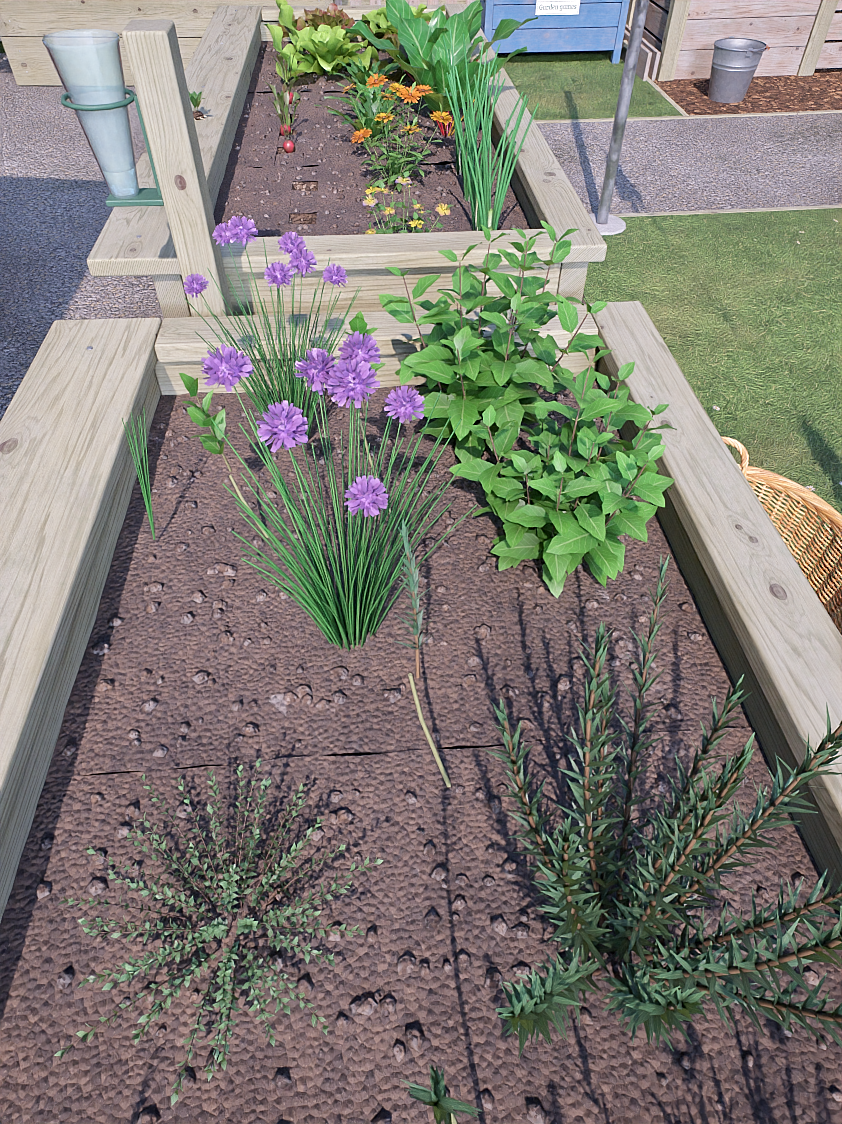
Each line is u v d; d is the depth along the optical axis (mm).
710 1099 467
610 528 719
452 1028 491
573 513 683
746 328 2363
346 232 1377
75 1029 491
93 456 782
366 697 669
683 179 3277
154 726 645
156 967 488
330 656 702
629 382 886
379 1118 457
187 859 566
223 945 527
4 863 546
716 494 743
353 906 544
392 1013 497
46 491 743
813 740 550
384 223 1409
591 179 3281
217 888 546
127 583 764
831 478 1845
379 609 671
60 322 978
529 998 367
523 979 509
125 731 643
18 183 3200
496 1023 491
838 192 3161
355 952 522
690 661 699
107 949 523
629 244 2803
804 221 2944
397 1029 492
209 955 507
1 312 2421
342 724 650
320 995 503
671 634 721
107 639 714
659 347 941
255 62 2222
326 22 2233
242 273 1161
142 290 2538
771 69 4383
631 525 636
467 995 504
